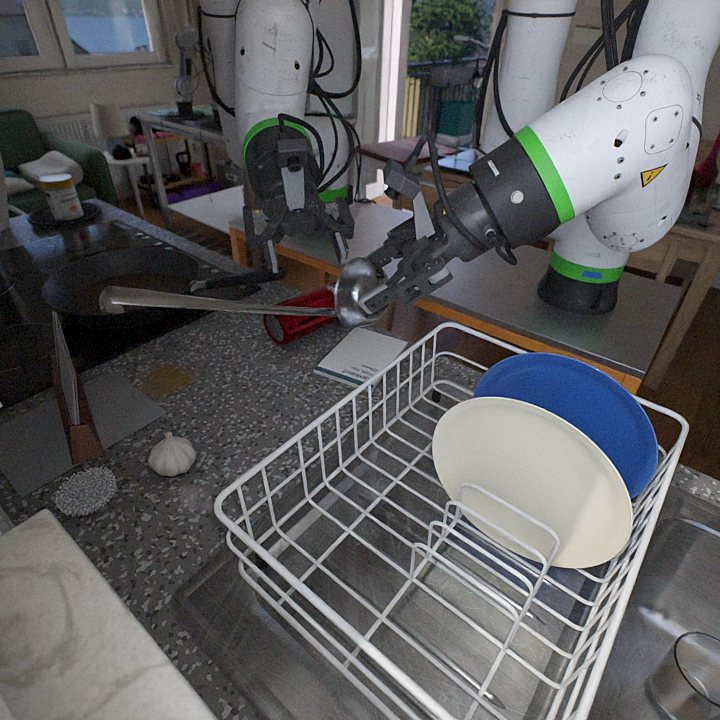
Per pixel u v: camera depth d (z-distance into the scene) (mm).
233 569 498
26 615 257
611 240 557
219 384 744
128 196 4184
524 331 881
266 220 627
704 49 538
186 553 514
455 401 723
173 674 236
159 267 1021
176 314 898
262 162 639
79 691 229
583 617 468
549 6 699
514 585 472
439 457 511
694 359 2402
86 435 590
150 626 453
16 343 809
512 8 732
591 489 414
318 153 674
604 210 504
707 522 560
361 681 424
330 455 630
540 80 764
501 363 512
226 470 607
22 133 3141
